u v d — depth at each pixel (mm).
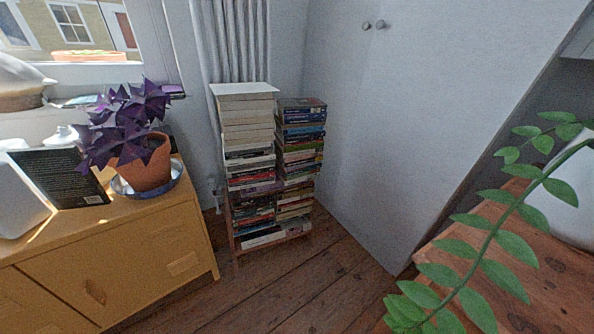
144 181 576
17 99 644
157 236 629
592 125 342
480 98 551
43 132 738
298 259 1070
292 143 744
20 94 644
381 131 832
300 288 945
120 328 779
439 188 705
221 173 1156
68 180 498
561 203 349
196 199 654
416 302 280
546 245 362
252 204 832
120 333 766
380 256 1056
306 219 1109
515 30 467
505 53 490
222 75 929
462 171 633
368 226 1049
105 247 545
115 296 641
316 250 1122
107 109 509
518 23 460
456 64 573
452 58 576
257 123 659
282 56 1110
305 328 814
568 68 584
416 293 285
